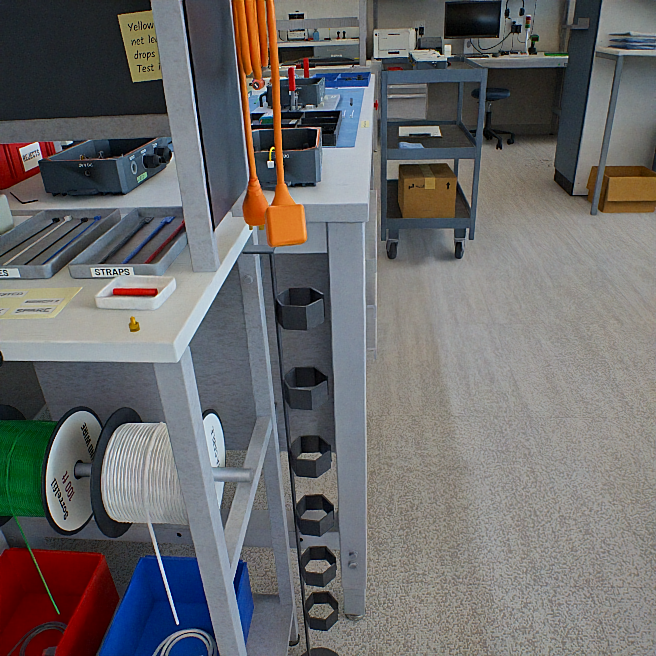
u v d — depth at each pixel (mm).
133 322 464
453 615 1200
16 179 920
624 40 3049
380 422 1782
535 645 1133
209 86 536
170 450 701
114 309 504
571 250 2963
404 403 1863
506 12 4919
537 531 1386
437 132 2999
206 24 523
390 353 2137
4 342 461
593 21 3340
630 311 2356
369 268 1047
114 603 1091
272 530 994
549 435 1696
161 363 466
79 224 705
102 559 1044
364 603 1168
